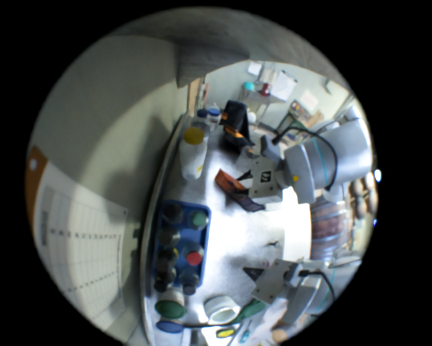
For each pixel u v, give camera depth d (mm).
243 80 1244
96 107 54
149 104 172
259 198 196
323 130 82
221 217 323
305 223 511
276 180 171
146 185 272
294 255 403
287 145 2186
